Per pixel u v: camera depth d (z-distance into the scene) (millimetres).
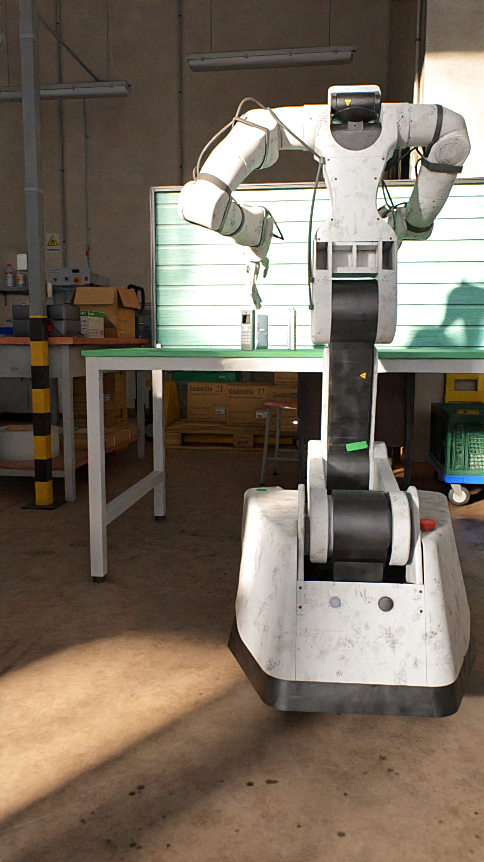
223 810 1123
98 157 6722
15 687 1519
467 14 3568
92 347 3535
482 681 1553
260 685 1371
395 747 1299
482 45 3576
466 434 3134
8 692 1498
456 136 1580
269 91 6425
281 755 1272
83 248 6853
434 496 1756
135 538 2672
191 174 6617
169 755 1271
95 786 1182
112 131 6673
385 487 1494
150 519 2958
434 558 1354
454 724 1377
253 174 6536
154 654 1682
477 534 2742
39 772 1220
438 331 2739
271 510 1604
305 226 2761
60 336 3207
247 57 5101
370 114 1596
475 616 1921
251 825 1088
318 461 1672
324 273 1565
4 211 6920
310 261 1565
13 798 1150
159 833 1070
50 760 1255
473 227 2673
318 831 1075
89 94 5777
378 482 1604
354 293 1559
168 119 6585
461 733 1346
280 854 1027
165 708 1434
